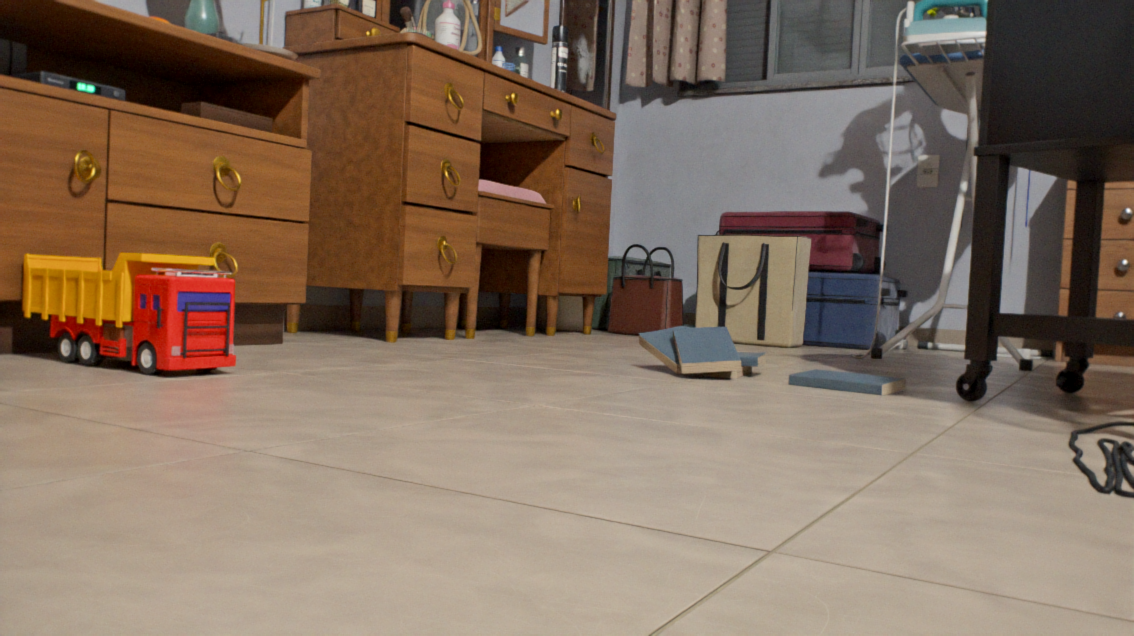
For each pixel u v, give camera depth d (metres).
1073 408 1.580
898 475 0.889
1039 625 0.487
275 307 2.092
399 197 2.298
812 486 0.817
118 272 1.413
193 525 0.596
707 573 0.549
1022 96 1.540
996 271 1.583
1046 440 1.177
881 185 3.609
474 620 0.454
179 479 0.722
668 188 4.063
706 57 3.836
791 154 3.787
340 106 2.396
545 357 2.110
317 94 2.437
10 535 0.555
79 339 1.494
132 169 1.717
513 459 0.873
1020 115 1.542
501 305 3.381
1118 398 1.806
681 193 4.032
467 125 2.482
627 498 0.734
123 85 2.093
